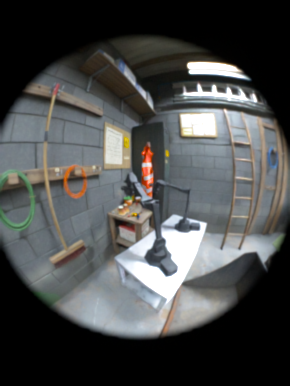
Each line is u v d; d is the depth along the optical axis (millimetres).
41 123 379
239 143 958
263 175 871
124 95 996
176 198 1723
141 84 1535
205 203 1503
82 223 797
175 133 1521
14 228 224
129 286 639
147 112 1499
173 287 372
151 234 925
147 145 1358
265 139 740
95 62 386
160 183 1053
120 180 1308
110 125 996
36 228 411
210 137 1274
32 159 386
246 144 897
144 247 747
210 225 1500
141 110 1430
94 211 934
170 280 424
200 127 1302
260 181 936
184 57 672
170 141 1587
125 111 1219
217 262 852
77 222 747
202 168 1438
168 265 501
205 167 1413
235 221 1259
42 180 447
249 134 832
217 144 1245
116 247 1183
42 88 248
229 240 1173
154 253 589
